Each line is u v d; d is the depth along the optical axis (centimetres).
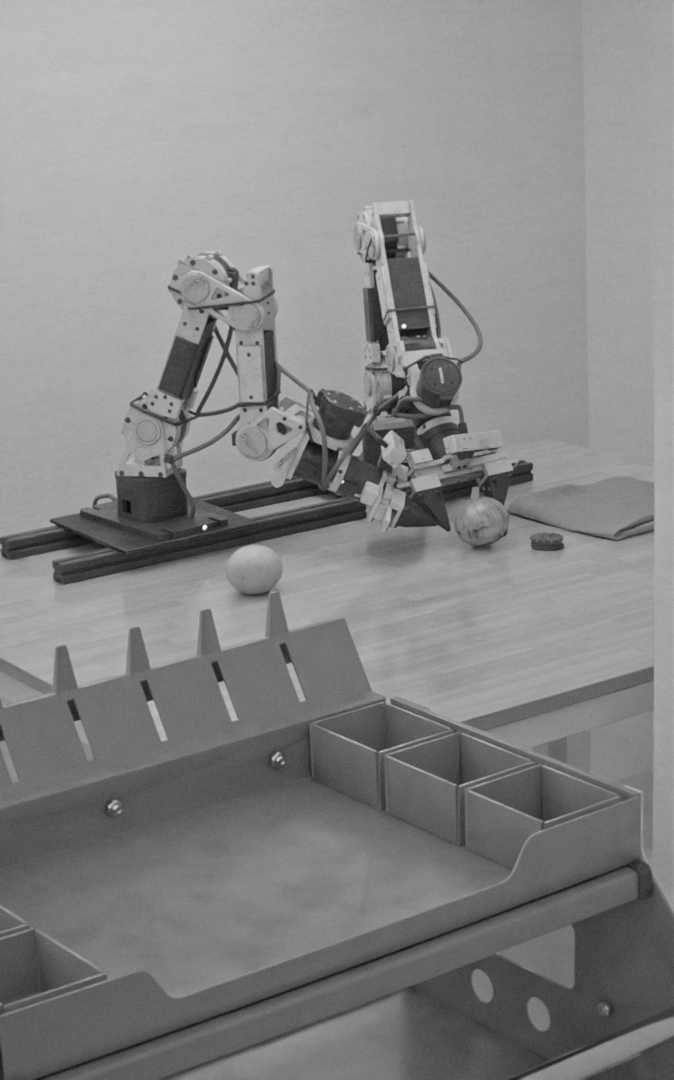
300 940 196.5
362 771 223.9
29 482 400.0
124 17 392.4
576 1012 222.1
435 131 433.9
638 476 389.7
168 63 399.1
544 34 444.0
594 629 314.8
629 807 208.2
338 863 211.5
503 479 357.2
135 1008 179.5
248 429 347.8
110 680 223.5
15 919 188.8
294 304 423.7
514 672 299.6
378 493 345.3
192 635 318.2
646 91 437.7
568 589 332.0
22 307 392.6
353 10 418.3
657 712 288.7
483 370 451.5
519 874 201.5
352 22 418.7
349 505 368.7
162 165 402.5
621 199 449.2
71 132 391.2
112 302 402.3
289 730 229.3
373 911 201.5
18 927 186.9
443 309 443.1
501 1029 232.0
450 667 302.3
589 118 452.2
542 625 317.2
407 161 431.7
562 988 223.1
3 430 395.2
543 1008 341.4
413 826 219.0
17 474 398.4
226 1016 185.0
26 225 389.9
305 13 412.7
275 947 195.4
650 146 439.8
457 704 289.1
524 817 205.8
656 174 271.4
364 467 349.5
